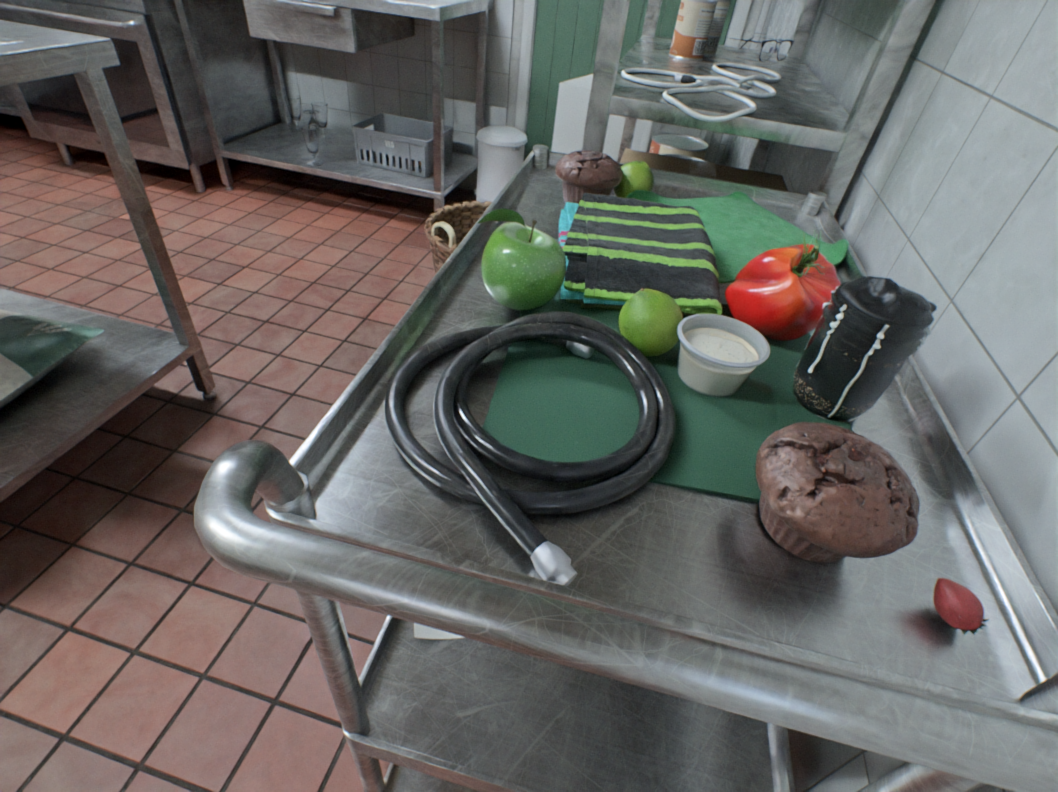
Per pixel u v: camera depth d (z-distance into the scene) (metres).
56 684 0.995
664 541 0.337
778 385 0.468
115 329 1.485
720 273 0.625
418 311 0.482
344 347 1.845
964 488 0.381
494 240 0.486
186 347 1.454
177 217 2.468
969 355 0.472
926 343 0.543
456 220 2.093
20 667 1.011
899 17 0.707
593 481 0.369
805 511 0.298
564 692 0.593
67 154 2.781
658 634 0.199
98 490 1.321
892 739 0.183
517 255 0.470
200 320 1.887
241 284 2.088
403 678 0.589
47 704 0.969
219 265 2.180
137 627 1.084
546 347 0.479
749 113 0.829
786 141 0.826
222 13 2.514
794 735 0.613
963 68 0.602
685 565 0.325
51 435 1.183
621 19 0.785
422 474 0.352
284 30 2.176
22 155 2.847
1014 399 0.408
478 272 0.579
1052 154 0.432
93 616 1.093
